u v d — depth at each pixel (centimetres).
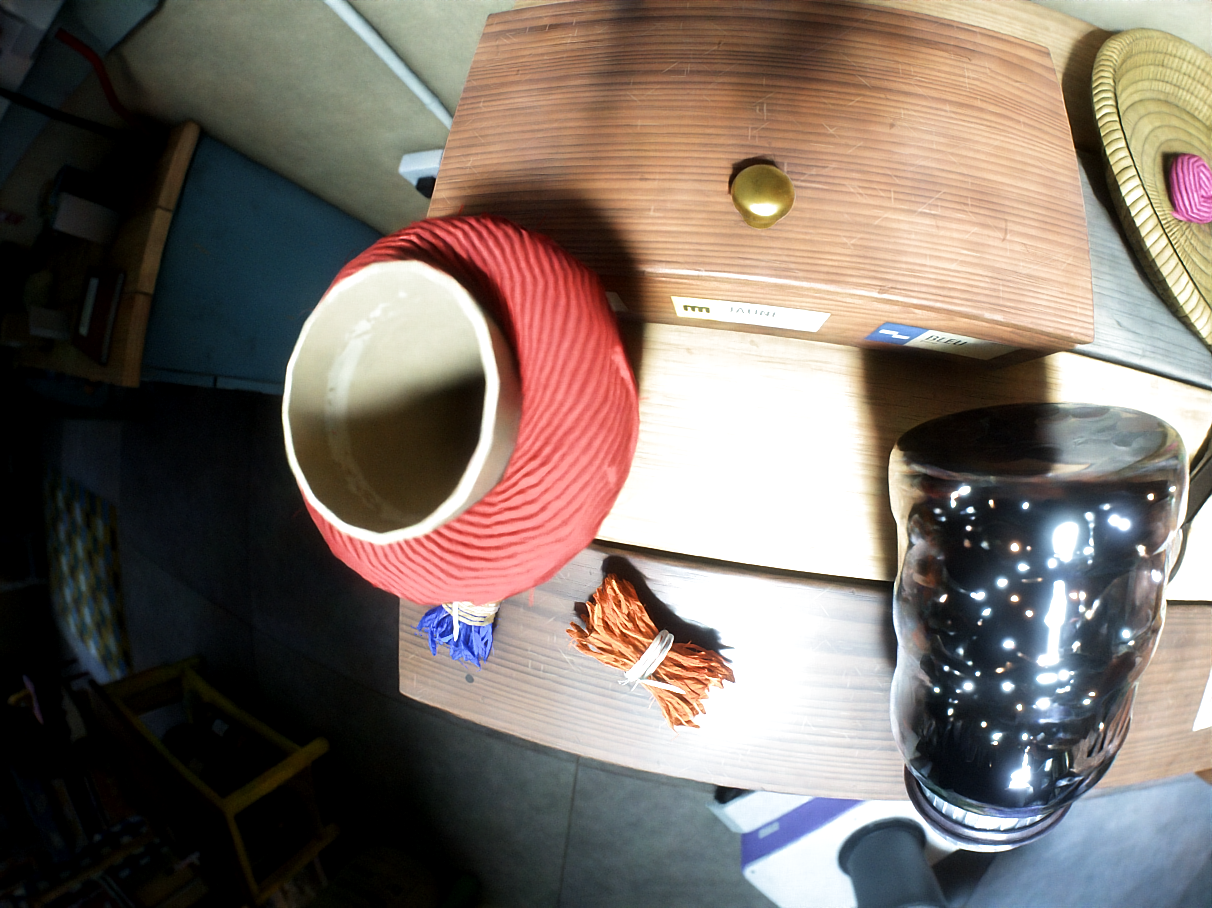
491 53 19.2
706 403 25.2
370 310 11.9
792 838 74.0
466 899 105.5
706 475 25.2
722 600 24.8
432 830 117.8
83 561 178.0
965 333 16.9
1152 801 66.6
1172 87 15.6
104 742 87.7
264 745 118.3
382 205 84.8
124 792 85.3
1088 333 13.4
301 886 115.5
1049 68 13.2
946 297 14.8
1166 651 17.7
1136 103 17.4
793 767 23.6
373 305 11.8
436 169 63.5
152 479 152.2
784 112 16.2
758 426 24.6
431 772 117.2
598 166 17.8
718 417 25.1
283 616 130.2
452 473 16.3
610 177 17.7
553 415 10.4
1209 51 13.6
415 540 11.4
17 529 206.2
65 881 48.1
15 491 188.9
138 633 160.0
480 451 9.4
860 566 23.2
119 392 163.1
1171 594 17.9
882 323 18.4
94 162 51.1
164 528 149.6
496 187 18.8
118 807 79.9
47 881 47.4
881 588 23.1
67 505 184.8
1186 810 61.2
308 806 117.1
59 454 190.7
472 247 10.9
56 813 58.8
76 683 197.9
